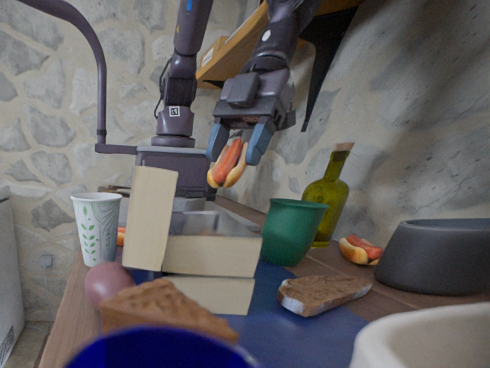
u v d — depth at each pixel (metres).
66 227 1.703
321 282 0.446
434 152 0.586
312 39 0.820
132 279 0.334
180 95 0.807
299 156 0.908
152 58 1.408
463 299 0.451
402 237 0.459
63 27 1.351
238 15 1.381
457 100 0.582
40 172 1.575
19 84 1.417
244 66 0.464
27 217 1.667
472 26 0.604
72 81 1.423
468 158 0.551
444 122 0.586
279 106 0.449
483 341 0.235
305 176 0.876
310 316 0.375
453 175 0.559
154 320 0.221
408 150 0.620
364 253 0.540
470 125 0.560
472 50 0.591
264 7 0.768
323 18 0.806
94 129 1.508
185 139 0.831
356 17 0.801
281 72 0.433
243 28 0.864
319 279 0.458
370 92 0.713
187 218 0.426
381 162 0.660
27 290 1.853
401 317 0.208
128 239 0.323
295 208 0.496
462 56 0.598
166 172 0.317
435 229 0.432
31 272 1.805
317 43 0.824
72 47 1.375
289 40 0.444
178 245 0.339
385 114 0.672
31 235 1.710
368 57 0.740
